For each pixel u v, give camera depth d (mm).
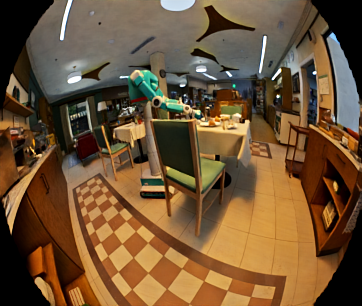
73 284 263
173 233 1017
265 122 5506
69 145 4064
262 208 1068
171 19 1717
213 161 1160
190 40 2842
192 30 2258
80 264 452
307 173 910
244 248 748
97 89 5359
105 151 1883
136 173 2114
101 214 1203
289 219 791
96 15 798
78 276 360
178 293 516
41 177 444
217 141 1117
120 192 1626
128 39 2140
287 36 1230
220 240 882
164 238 970
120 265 681
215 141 1129
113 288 470
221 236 917
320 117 932
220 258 731
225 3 1079
